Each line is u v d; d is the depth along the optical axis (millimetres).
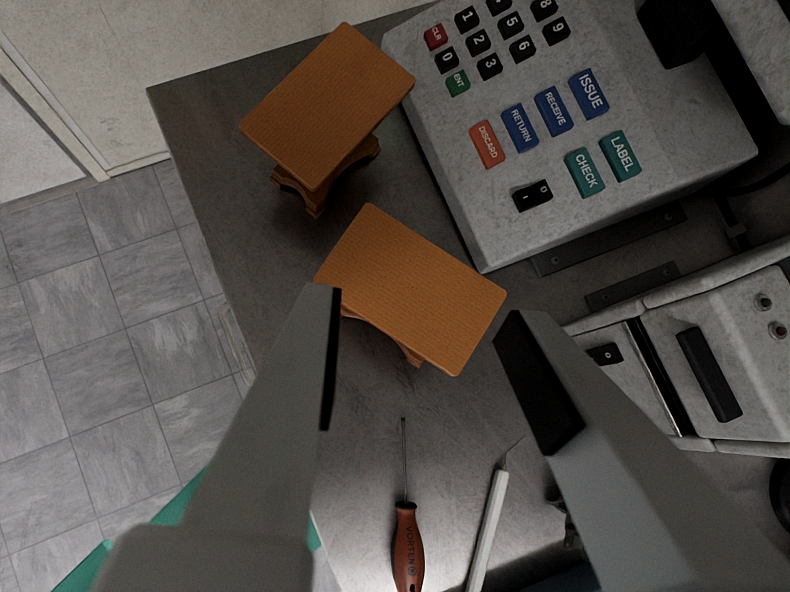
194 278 1236
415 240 244
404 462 277
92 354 1188
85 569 365
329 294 69
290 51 327
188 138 312
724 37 297
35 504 1127
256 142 248
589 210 279
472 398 300
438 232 315
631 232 321
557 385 57
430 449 294
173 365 1199
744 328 188
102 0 812
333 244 309
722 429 210
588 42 281
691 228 330
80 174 1208
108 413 1170
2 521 1116
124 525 1134
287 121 249
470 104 296
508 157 290
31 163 1106
